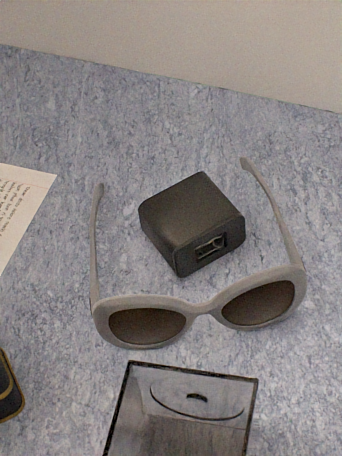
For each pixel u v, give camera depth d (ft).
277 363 1.729
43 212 2.066
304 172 2.053
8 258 1.985
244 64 2.167
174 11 2.117
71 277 1.931
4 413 1.695
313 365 1.716
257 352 1.751
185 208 1.866
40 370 1.783
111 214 2.037
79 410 1.712
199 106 2.243
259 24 2.034
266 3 1.971
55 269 1.950
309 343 1.750
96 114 2.269
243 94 2.253
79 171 2.141
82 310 1.869
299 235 1.933
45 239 2.011
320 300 1.814
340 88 2.093
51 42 2.416
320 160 2.072
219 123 2.193
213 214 1.846
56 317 1.865
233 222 1.841
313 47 2.021
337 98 2.126
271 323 1.772
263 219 1.974
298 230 1.942
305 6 1.929
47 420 1.705
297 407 1.661
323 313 1.793
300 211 1.977
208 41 2.154
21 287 1.928
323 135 2.125
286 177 2.049
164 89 2.301
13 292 1.922
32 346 1.823
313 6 1.920
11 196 2.110
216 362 1.748
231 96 2.254
